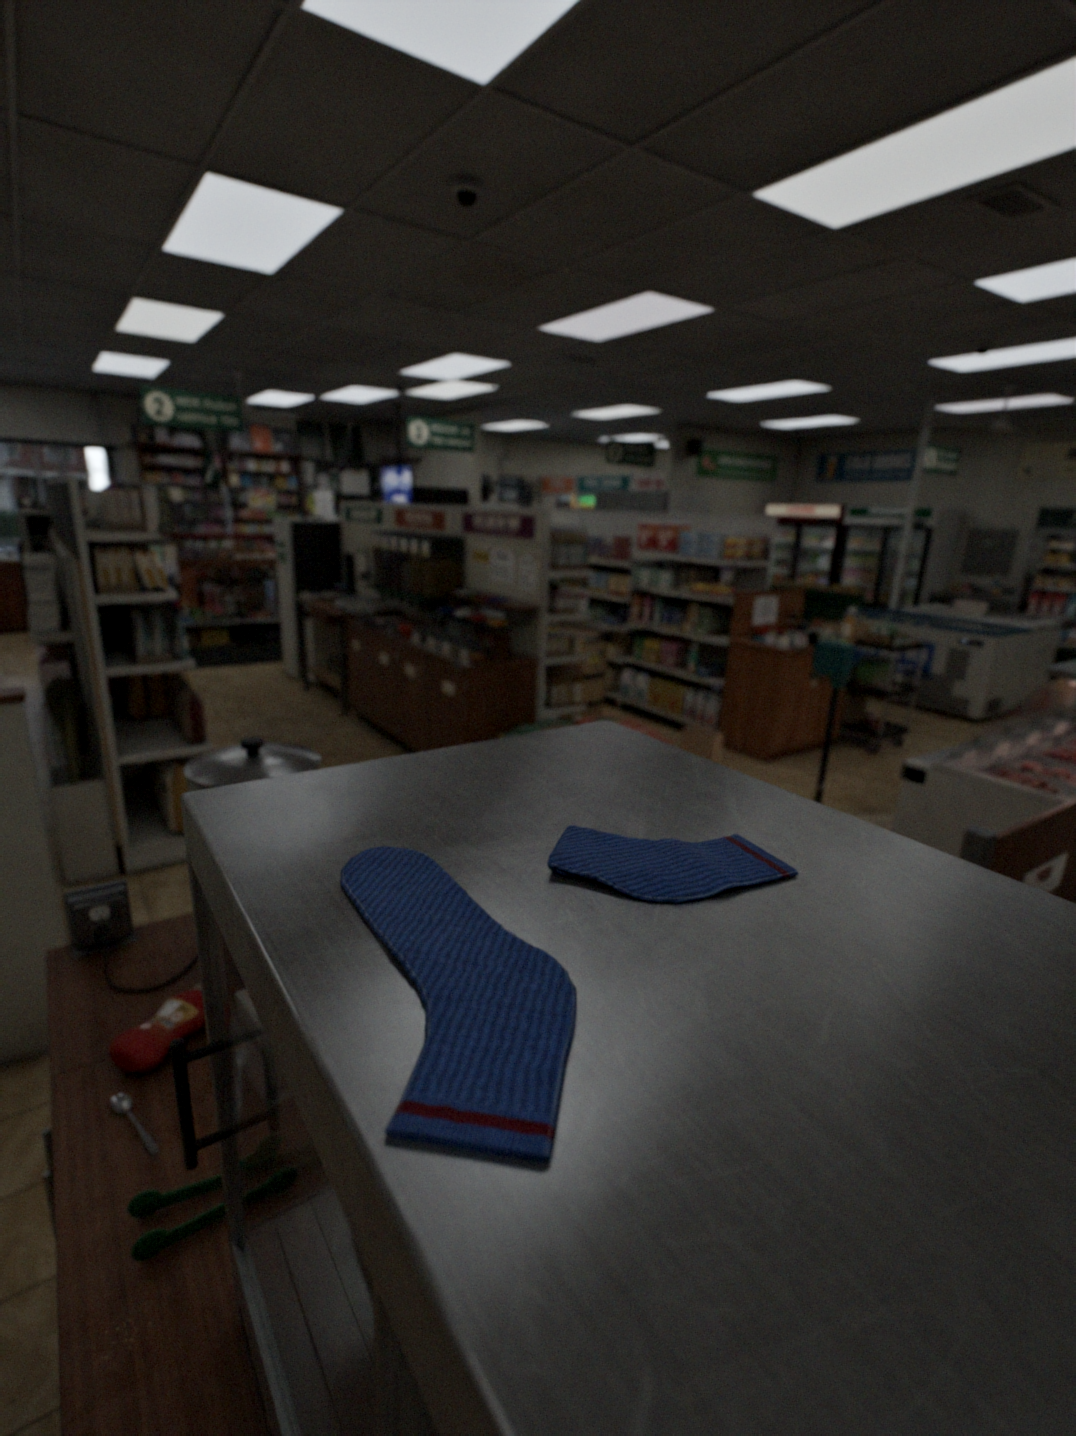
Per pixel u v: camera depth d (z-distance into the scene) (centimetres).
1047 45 201.5
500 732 459.5
